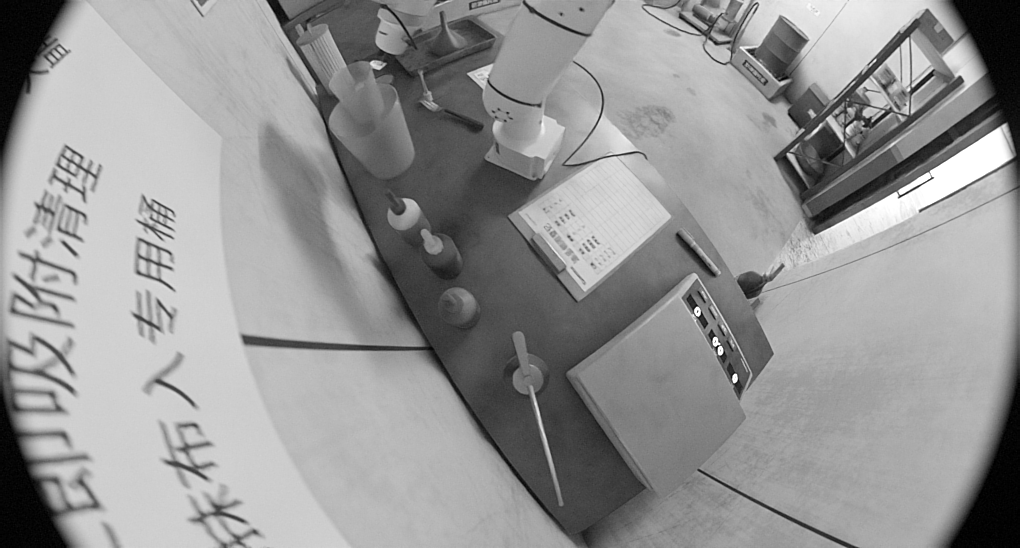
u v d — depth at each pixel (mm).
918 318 178
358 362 253
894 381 181
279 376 137
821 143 1390
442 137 656
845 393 299
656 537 396
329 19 1189
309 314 215
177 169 96
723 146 1654
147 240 65
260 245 184
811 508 182
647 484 387
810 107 1526
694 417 388
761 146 1684
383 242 588
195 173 115
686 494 467
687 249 583
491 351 533
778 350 665
